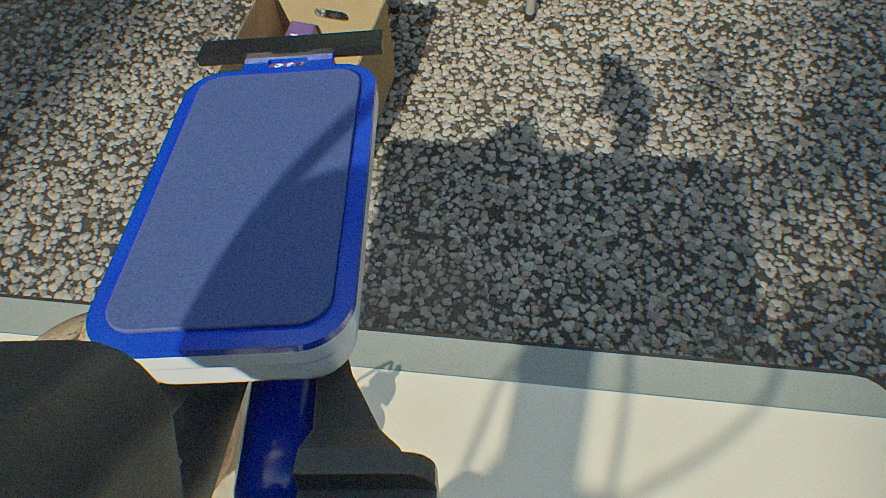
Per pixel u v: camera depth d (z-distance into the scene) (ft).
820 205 4.414
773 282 4.149
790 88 4.918
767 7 5.341
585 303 4.117
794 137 4.691
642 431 1.474
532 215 4.443
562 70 5.074
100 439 0.190
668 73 5.027
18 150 4.848
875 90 4.885
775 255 4.242
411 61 5.167
